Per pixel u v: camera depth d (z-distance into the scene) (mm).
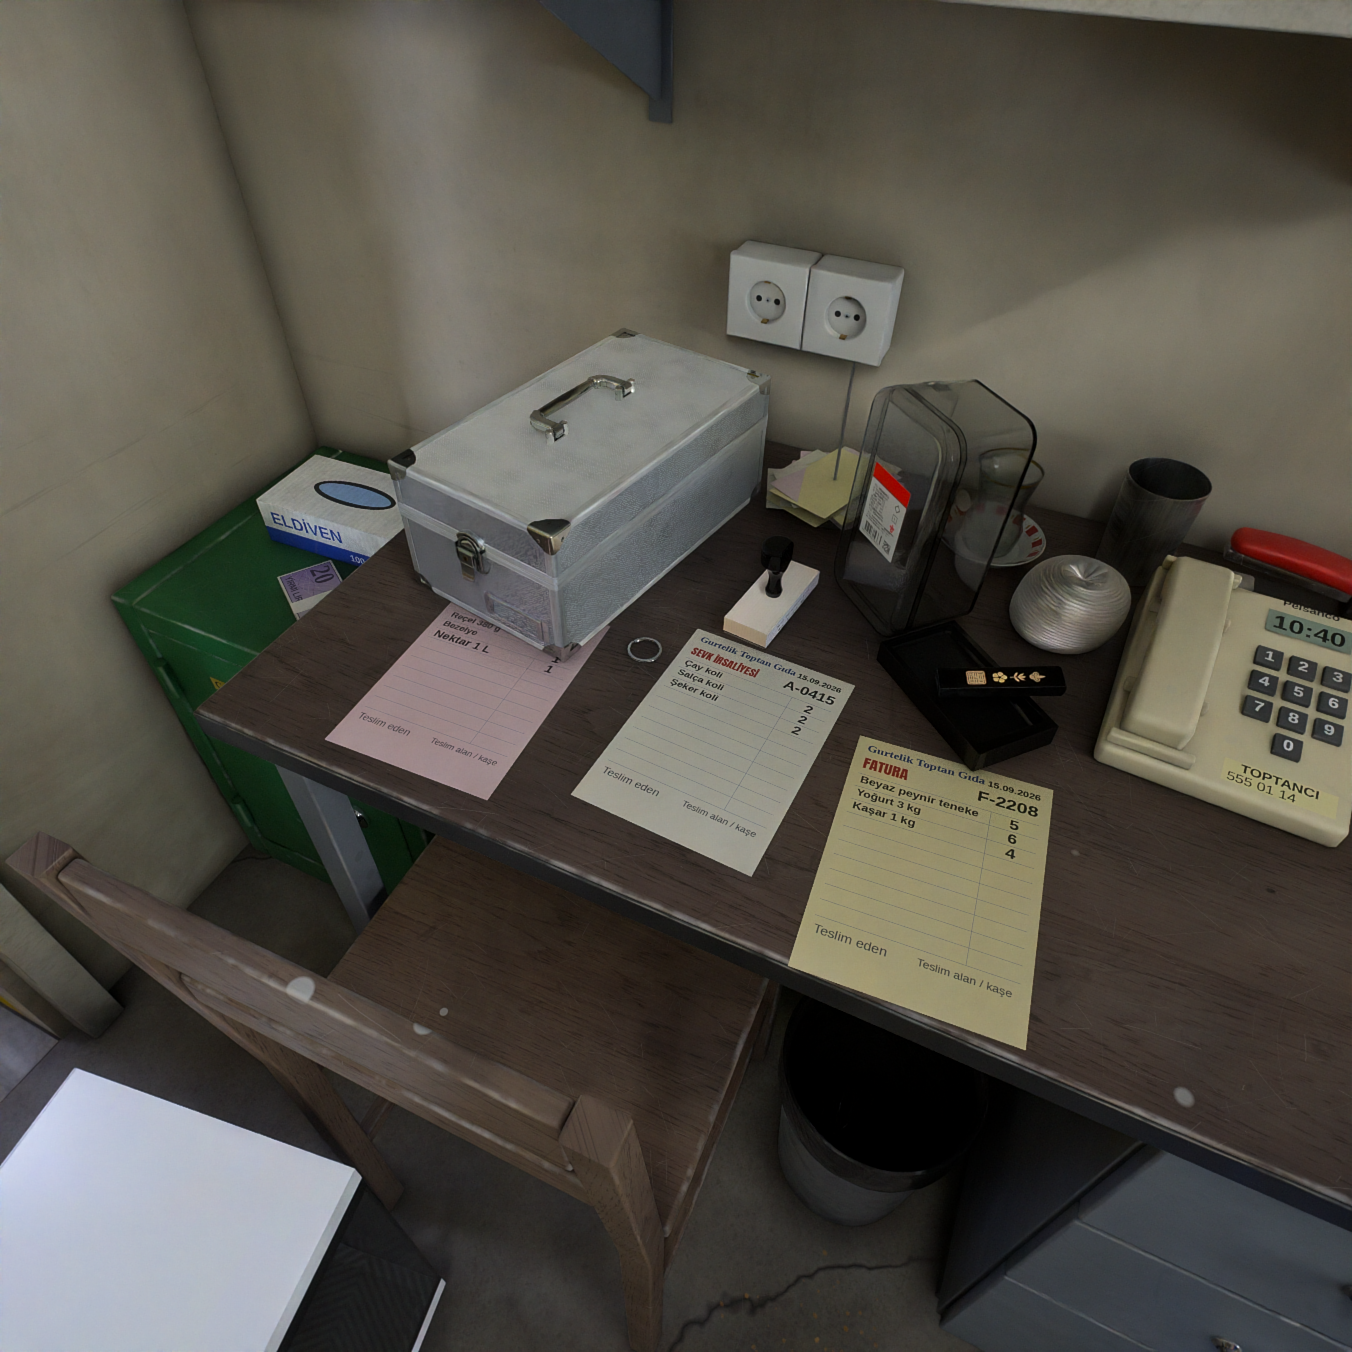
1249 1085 521
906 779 677
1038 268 790
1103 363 818
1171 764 661
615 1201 482
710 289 935
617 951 900
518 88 884
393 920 922
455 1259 1098
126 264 1016
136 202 1004
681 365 865
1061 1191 712
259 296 1193
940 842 637
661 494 776
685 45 795
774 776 677
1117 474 878
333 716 717
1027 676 707
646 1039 838
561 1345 1039
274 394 1267
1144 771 671
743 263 856
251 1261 701
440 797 661
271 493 1153
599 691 739
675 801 660
